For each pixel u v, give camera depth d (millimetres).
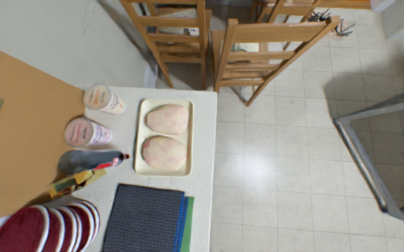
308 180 1175
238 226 1127
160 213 321
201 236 321
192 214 328
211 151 355
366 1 1480
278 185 1174
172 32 930
